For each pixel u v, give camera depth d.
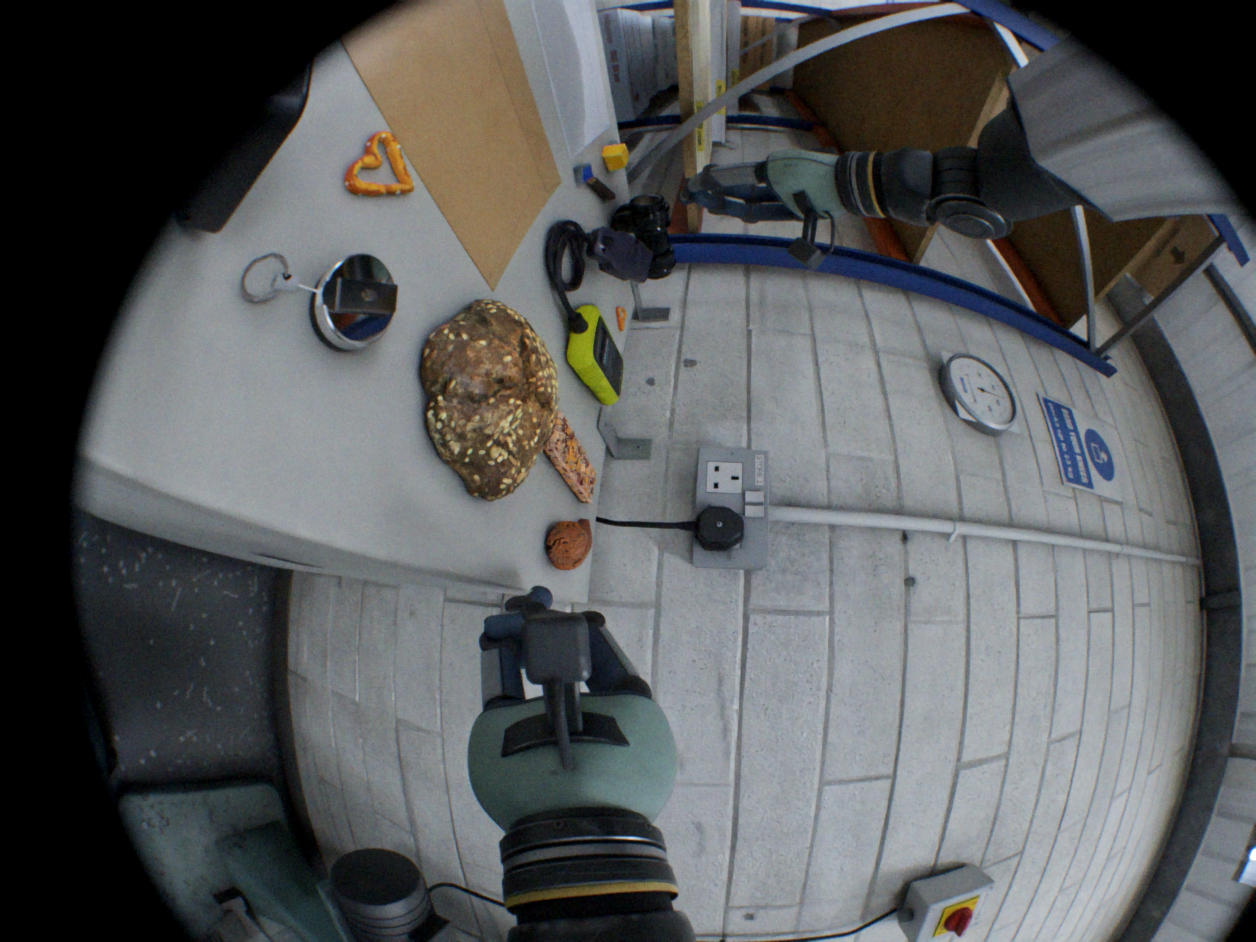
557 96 0.109
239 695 0.310
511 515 0.234
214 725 0.211
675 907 0.376
